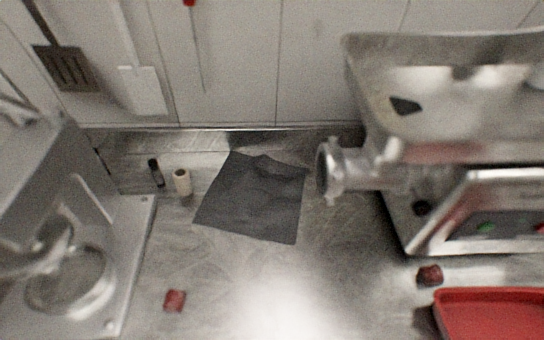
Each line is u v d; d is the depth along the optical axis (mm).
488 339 538
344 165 517
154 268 596
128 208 661
